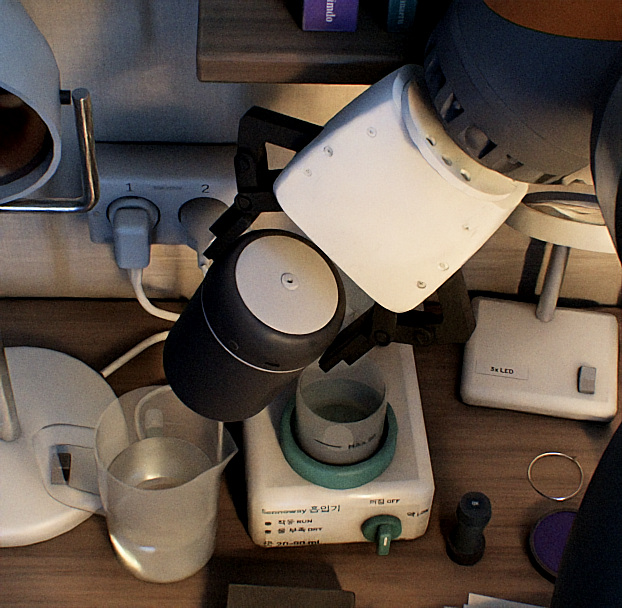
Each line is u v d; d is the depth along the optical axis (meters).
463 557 1.072
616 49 0.627
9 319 1.203
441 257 0.762
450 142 0.730
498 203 0.738
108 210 1.099
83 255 1.185
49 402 1.121
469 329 0.801
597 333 1.189
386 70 0.796
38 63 0.812
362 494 1.034
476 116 0.682
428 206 0.746
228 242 0.819
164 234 1.108
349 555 1.082
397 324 0.813
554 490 1.123
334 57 0.790
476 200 0.736
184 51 1.021
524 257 1.195
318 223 0.780
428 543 1.091
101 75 1.037
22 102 0.806
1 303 1.212
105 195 1.074
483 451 1.142
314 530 1.057
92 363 1.179
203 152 1.082
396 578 1.072
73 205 0.907
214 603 1.054
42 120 0.822
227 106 1.062
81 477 1.087
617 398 1.178
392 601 1.061
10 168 0.855
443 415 1.161
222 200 1.080
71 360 1.154
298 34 0.800
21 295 1.222
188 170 1.070
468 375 1.160
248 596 1.025
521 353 1.174
